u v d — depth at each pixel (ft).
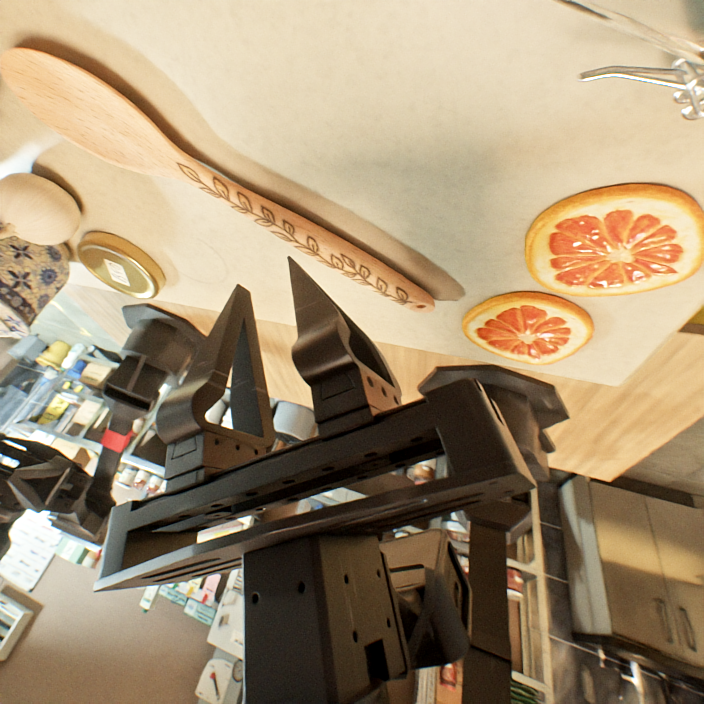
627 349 0.761
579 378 0.879
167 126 0.700
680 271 0.567
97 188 0.909
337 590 0.339
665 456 6.827
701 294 0.616
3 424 12.758
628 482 7.818
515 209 0.605
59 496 1.438
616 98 0.453
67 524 2.230
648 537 7.013
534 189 0.571
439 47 0.471
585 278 0.647
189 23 0.545
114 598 9.011
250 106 0.615
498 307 0.758
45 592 9.286
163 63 0.606
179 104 0.655
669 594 6.455
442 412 0.331
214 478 0.426
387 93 0.532
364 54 0.504
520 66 0.459
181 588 8.326
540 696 7.052
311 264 0.872
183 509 0.413
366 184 0.659
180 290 1.168
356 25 0.481
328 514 0.303
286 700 0.293
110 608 8.888
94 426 10.858
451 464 0.306
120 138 0.726
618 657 7.168
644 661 6.900
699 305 0.635
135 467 9.128
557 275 0.656
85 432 9.753
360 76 0.526
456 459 0.306
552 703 6.091
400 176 0.626
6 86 0.751
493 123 0.518
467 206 0.629
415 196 0.646
